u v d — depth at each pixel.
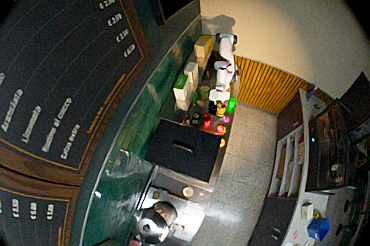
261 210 1.662
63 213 0.308
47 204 0.239
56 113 0.270
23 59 0.108
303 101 1.301
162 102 1.029
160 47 0.742
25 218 0.122
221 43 0.945
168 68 0.939
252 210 1.696
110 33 0.348
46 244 0.167
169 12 0.537
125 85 0.541
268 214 1.356
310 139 1.065
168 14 0.538
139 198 1.092
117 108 0.584
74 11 0.176
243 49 1.409
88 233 0.477
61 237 0.264
